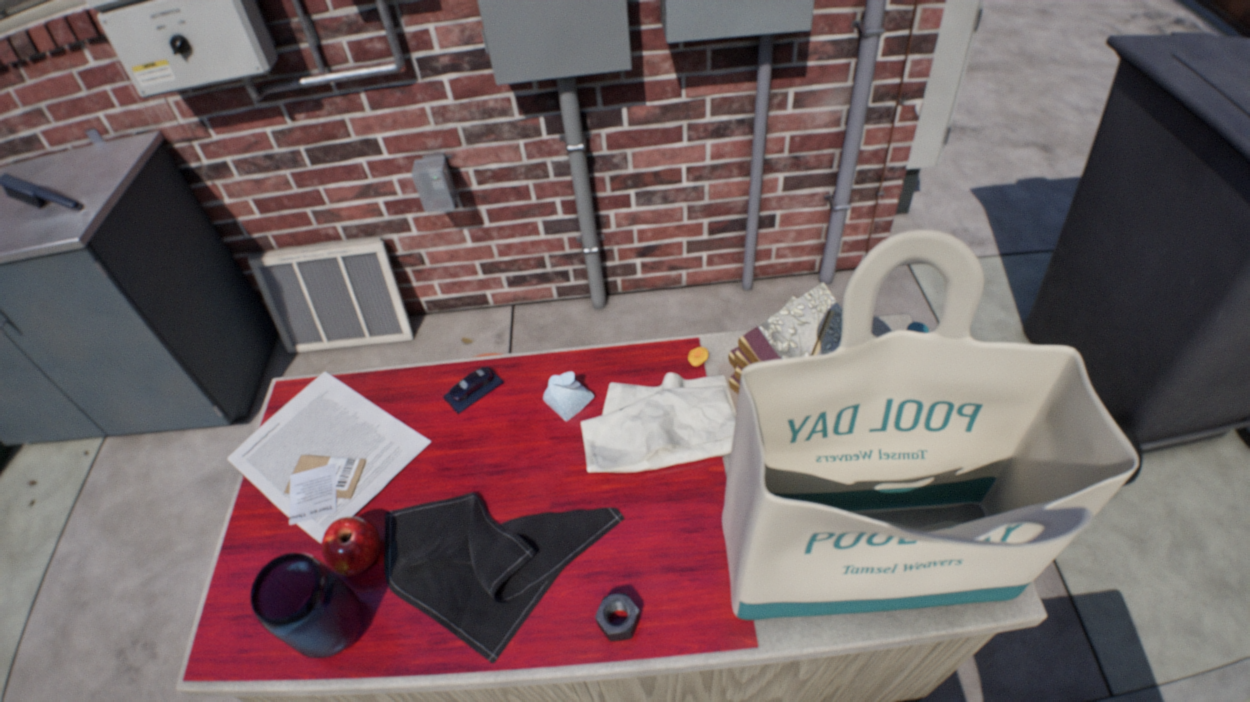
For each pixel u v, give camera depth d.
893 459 0.806
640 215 2.255
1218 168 1.287
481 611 0.839
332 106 1.883
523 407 1.054
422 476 0.984
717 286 2.504
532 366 1.110
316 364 2.410
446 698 0.908
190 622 1.775
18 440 2.155
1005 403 0.723
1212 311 1.383
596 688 0.905
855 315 0.657
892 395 0.751
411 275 2.395
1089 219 1.775
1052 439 0.695
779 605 0.767
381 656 0.810
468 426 1.038
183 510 2.030
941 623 0.780
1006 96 3.280
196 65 1.602
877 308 2.360
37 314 1.715
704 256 2.416
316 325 2.403
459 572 0.877
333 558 0.843
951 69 2.166
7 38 1.571
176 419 2.114
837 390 0.722
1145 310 1.611
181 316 1.946
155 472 2.138
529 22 1.625
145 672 1.681
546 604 0.840
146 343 1.837
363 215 2.182
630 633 0.785
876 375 0.727
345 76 1.765
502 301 2.519
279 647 0.824
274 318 2.365
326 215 2.170
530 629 0.820
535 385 1.082
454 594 0.857
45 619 1.793
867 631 0.784
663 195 2.200
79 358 1.862
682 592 0.836
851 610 0.782
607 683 0.888
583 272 2.433
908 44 1.832
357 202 2.143
